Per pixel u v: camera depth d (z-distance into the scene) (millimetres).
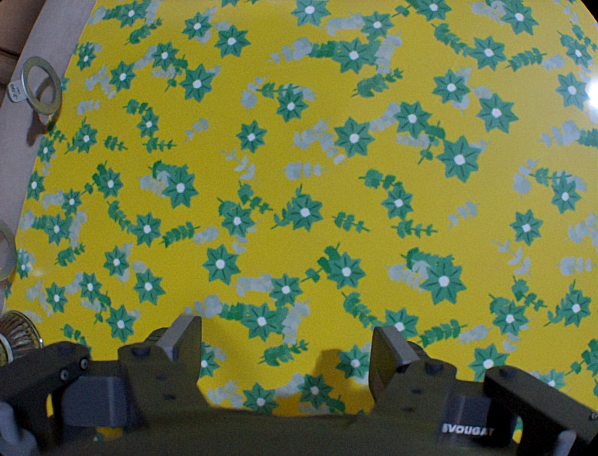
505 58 201
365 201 217
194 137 240
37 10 291
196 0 242
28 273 268
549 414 85
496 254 201
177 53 244
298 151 226
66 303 259
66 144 262
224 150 235
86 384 107
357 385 216
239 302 231
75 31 266
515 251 199
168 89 244
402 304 212
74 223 258
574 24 190
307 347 222
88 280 255
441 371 114
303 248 224
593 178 189
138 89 249
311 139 224
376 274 215
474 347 203
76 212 258
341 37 221
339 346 218
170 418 68
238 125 234
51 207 264
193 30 242
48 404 264
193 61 241
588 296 189
